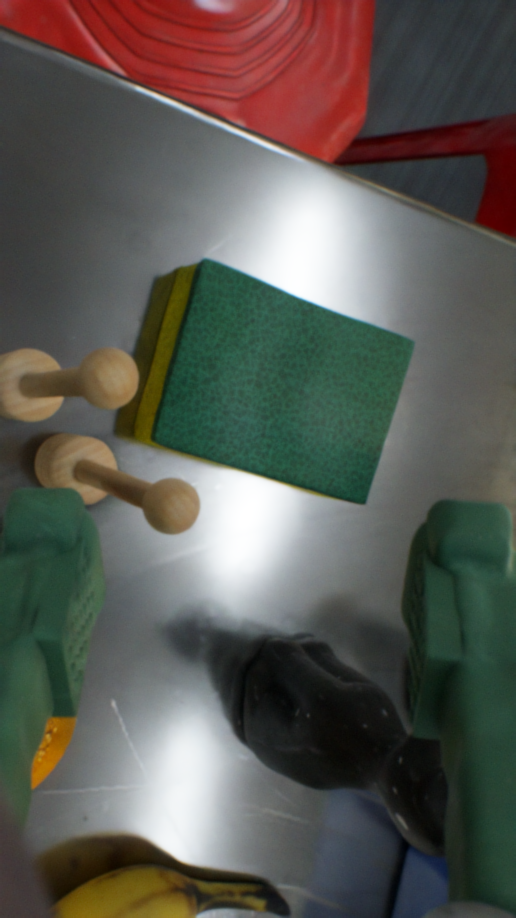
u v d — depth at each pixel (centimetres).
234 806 32.9
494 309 32.5
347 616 33.0
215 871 33.3
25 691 14.7
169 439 26.7
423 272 31.1
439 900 33.8
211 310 26.2
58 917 29.1
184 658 30.9
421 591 16.1
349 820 35.0
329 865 35.1
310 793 34.1
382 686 34.2
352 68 59.5
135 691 30.5
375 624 33.5
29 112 25.5
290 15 57.6
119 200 26.9
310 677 28.9
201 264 25.9
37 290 26.6
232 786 32.7
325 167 29.0
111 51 54.0
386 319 31.0
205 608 30.8
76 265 26.9
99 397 17.1
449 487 33.4
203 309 26.2
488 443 33.6
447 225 31.1
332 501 31.7
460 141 75.4
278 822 33.8
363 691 27.8
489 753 13.2
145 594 29.9
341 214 29.6
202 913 33.4
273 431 27.8
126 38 54.2
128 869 30.6
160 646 30.5
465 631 15.1
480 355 32.6
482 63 111.6
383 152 84.3
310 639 32.3
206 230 28.1
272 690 30.7
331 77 59.2
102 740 30.5
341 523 32.0
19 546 17.1
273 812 33.6
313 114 59.2
